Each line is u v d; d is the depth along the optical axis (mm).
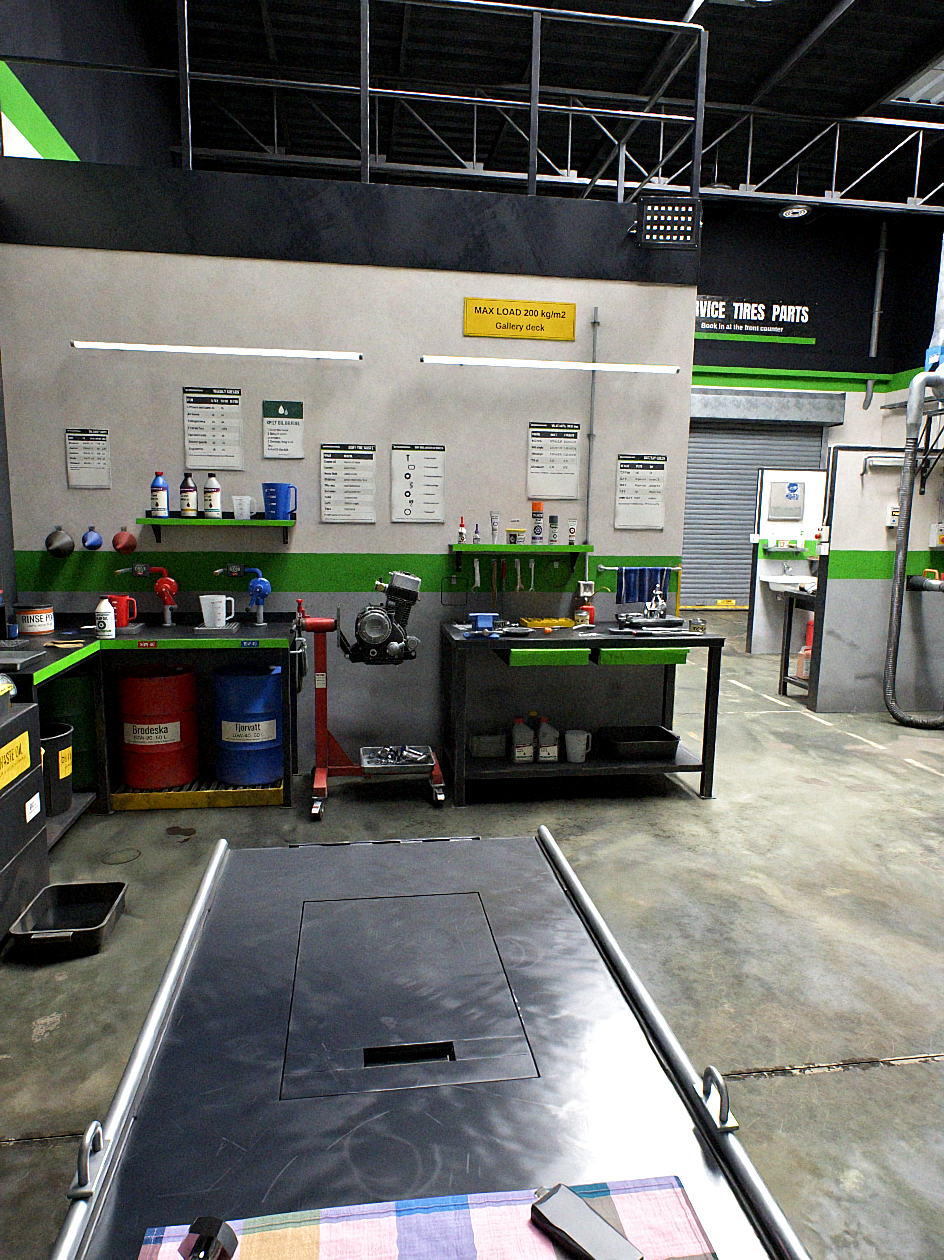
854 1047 2225
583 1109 876
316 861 1484
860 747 5154
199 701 4355
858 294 12111
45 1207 1676
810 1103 2010
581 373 4386
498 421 4360
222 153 7773
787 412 11789
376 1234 718
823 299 12044
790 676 6572
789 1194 1738
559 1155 812
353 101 8824
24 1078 2053
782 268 11883
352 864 1474
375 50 7842
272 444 4204
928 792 4321
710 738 4131
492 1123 853
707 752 4141
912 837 3705
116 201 3925
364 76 4015
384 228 4121
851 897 3108
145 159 6790
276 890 1368
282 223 4048
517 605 4531
